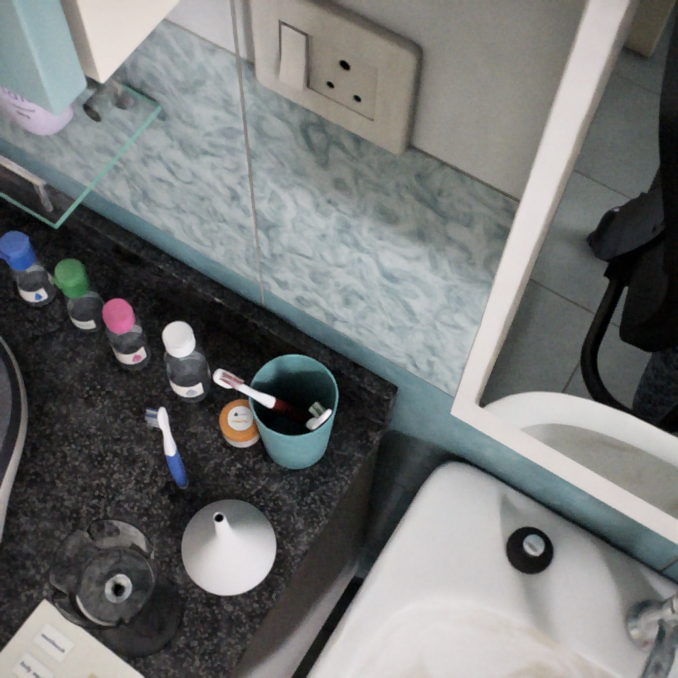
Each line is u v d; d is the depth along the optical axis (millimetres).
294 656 1391
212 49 622
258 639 974
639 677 772
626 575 891
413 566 890
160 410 747
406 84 528
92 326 970
